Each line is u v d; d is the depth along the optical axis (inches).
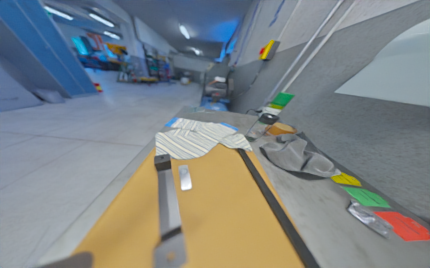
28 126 45.17
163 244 3.40
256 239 4.88
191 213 5.36
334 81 14.34
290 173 9.15
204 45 204.86
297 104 19.31
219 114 20.66
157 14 116.41
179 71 350.58
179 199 5.85
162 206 5.24
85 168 32.73
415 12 9.37
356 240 5.50
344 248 5.12
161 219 4.79
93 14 157.97
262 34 43.14
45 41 60.33
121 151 41.14
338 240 5.37
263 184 7.28
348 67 13.18
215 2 81.29
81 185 28.35
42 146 37.34
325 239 5.32
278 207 6.06
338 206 7.07
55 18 203.04
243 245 4.63
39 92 60.36
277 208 6.00
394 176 8.65
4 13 47.46
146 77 177.46
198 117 17.43
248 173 8.36
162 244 3.40
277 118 9.82
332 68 14.93
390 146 9.13
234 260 4.21
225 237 4.77
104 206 5.07
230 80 57.59
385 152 9.30
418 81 6.14
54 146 38.17
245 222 5.39
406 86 6.48
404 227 6.48
